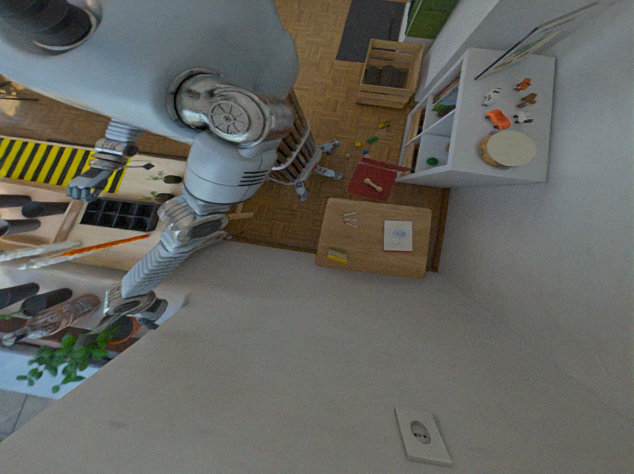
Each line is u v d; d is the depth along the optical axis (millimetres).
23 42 220
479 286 1012
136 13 211
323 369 504
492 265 966
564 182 744
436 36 1411
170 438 333
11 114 1698
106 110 242
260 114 238
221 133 257
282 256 1272
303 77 1727
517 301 809
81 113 1693
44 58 212
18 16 186
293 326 645
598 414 488
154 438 331
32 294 656
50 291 637
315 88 1708
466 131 831
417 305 893
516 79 868
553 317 679
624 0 696
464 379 534
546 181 793
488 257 1000
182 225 325
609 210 605
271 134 266
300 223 1523
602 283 583
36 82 234
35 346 585
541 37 687
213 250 1207
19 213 798
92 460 297
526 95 855
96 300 655
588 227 645
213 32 248
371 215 1061
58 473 280
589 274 615
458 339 697
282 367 493
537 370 604
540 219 797
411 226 1042
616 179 607
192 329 573
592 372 560
